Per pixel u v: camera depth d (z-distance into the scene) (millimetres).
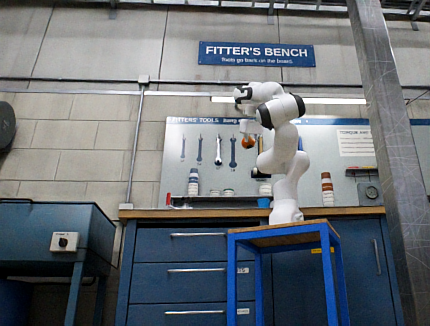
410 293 290
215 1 3818
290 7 3883
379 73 391
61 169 2850
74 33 3503
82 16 3613
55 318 2348
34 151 2896
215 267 1966
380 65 396
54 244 1916
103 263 2251
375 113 374
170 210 2063
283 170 1958
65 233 1950
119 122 3100
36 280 2447
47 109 3087
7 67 3244
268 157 1934
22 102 3093
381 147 357
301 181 2987
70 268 2094
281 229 1651
